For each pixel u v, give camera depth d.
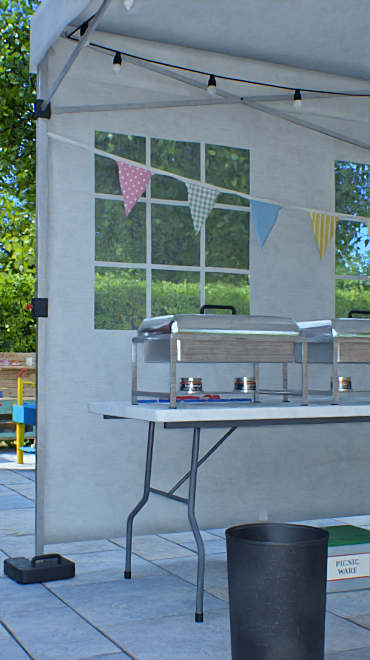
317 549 2.330
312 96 4.324
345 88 4.487
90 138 3.874
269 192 4.269
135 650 2.678
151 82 4.007
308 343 3.458
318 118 4.412
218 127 4.146
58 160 3.797
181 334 3.027
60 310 3.773
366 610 3.121
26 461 8.135
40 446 3.644
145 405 3.260
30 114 15.715
